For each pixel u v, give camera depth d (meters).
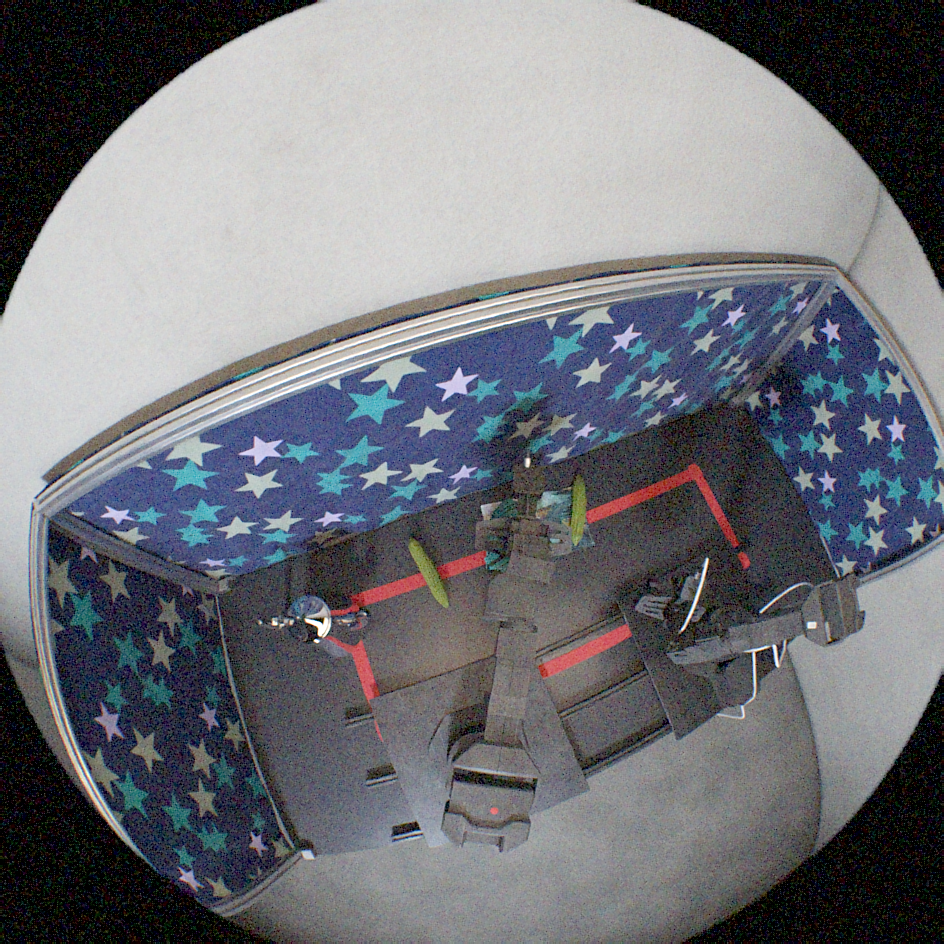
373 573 0.903
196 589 0.780
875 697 0.822
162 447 0.385
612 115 0.292
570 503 0.978
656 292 0.492
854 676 0.985
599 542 0.937
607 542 0.936
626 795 1.221
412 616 0.862
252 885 0.358
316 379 0.418
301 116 0.214
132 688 0.448
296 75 0.172
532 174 0.350
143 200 0.198
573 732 0.749
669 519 0.961
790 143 0.306
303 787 0.678
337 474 0.672
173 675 0.584
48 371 0.256
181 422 0.375
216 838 0.401
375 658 0.819
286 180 0.266
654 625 0.823
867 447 0.695
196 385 0.421
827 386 0.781
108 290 0.249
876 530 0.704
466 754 0.359
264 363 0.447
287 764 0.700
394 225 0.358
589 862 1.085
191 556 0.719
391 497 0.852
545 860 1.104
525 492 0.553
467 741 0.655
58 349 0.249
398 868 1.081
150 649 0.547
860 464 0.731
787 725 1.273
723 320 0.686
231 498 0.600
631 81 0.247
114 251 0.219
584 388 0.736
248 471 0.559
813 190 0.408
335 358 0.407
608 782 1.253
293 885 0.969
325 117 0.225
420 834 0.630
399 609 0.868
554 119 0.290
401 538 0.941
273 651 0.815
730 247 0.539
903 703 0.599
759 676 0.752
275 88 0.175
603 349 0.638
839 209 0.452
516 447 0.848
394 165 0.296
